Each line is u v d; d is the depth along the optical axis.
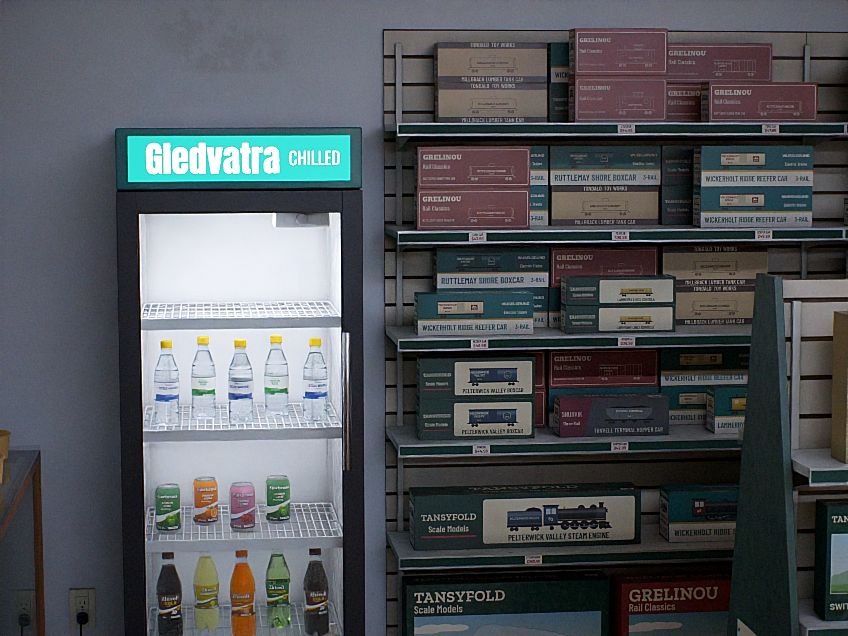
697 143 5.407
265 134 4.683
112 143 5.232
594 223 5.289
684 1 5.378
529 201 5.081
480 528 5.164
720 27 5.397
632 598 5.205
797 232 5.107
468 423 5.123
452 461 5.414
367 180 5.323
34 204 5.224
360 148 4.713
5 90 5.185
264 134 4.682
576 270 5.296
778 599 3.665
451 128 4.972
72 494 5.312
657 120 5.104
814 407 3.754
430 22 5.301
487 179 5.064
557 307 5.299
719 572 5.320
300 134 4.693
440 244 5.350
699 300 5.344
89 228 5.247
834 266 5.489
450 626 5.207
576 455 5.454
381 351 5.374
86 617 5.305
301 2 5.254
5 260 5.229
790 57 5.421
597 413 5.161
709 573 5.309
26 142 5.205
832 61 5.429
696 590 5.226
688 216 5.316
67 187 5.230
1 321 5.244
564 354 5.312
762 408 3.755
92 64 5.205
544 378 5.313
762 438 3.758
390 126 5.133
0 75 5.180
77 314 5.266
